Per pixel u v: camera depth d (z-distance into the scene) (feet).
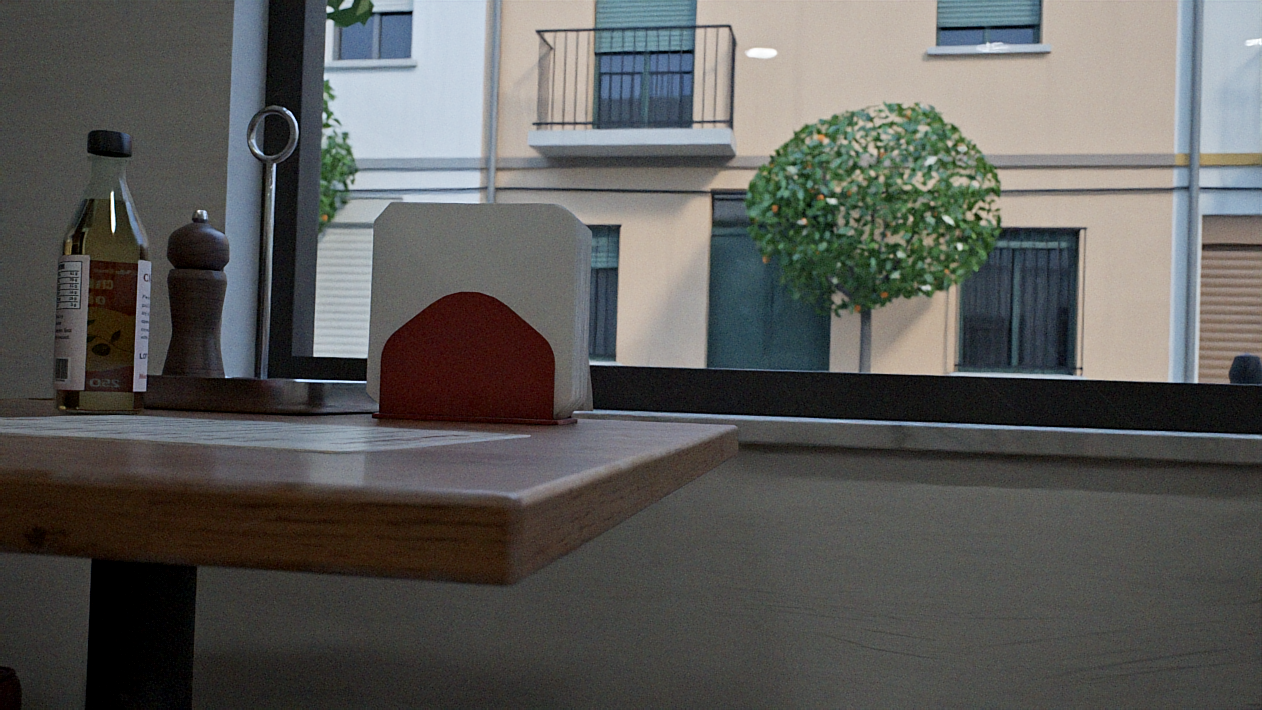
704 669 3.830
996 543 3.661
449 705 3.998
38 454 1.390
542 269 2.905
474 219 2.936
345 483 1.151
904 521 3.717
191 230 3.092
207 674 4.177
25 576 4.331
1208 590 3.537
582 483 1.359
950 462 3.694
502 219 2.924
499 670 3.966
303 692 4.104
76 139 4.335
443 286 2.945
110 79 4.314
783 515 3.792
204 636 4.183
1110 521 3.597
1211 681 3.529
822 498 3.769
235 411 2.973
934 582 3.695
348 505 1.128
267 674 4.132
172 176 4.254
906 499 3.718
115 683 2.321
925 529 3.704
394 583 4.048
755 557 3.807
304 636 4.108
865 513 3.742
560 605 3.930
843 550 3.752
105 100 4.316
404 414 2.926
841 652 3.745
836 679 3.746
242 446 1.624
